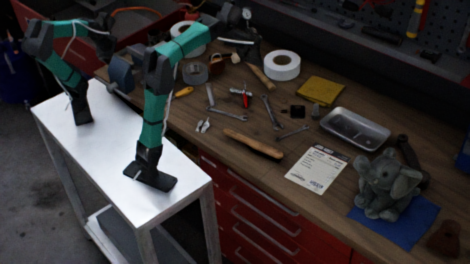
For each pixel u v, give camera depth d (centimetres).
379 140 184.6
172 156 184.6
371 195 160.6
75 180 304.4
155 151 168.2
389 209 156.3
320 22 193.2
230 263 256.4
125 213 166.6
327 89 208.4
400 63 195.4
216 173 205.5
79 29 188.7
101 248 250.8
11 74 333.1
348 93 207.4
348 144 186.0
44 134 216.3
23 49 177.2
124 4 305.7
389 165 148.3
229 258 245.0
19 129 341.6
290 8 204.1
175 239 269.0
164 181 174.5
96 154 187.6
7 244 273.0
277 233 196.4
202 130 195.6
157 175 176.6
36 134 336.9
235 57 224.7
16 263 263.9
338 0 195.6
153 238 239.7
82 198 293.7
